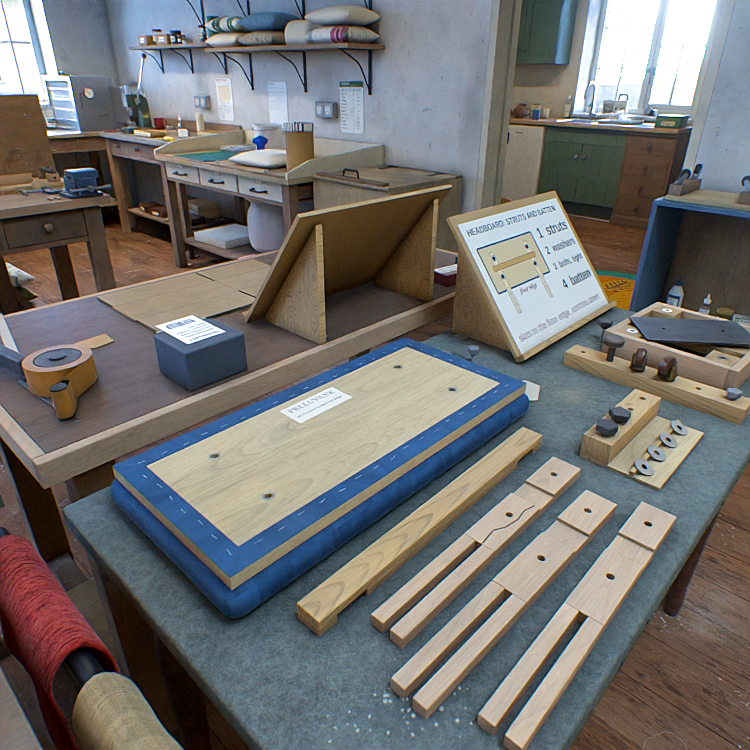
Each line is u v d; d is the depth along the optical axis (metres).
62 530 1.468
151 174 5.703
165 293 1.414
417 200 1.252
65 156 5.426
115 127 5.058
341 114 3.710
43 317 1.288
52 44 5.066
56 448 0.841
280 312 1.229
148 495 0.714
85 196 2.308
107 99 4.941
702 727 1.304
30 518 1.396
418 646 0.600
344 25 3.206
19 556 0.638
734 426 0.982
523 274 1.279
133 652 1.114
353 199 3.014
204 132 4.495
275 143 4.001
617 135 5.442
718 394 1.020
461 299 1.284
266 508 0.694
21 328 1.232
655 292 2.611
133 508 0.732
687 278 2.597
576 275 1.410
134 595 0.659
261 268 1.600
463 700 0.548
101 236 2.428
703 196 2.234
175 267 4.351
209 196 5.110
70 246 4.852
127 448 0.902
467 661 0.567
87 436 0.869
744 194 2.081
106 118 4.984
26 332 1.214
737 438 0.950
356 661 0.584
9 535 0.670
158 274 4.198
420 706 0.530
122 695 0.503
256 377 1.048
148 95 5.256
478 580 0.679
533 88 6.405
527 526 0.757
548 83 6.274
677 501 0.808
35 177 2.642
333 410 0.898
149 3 4.772
